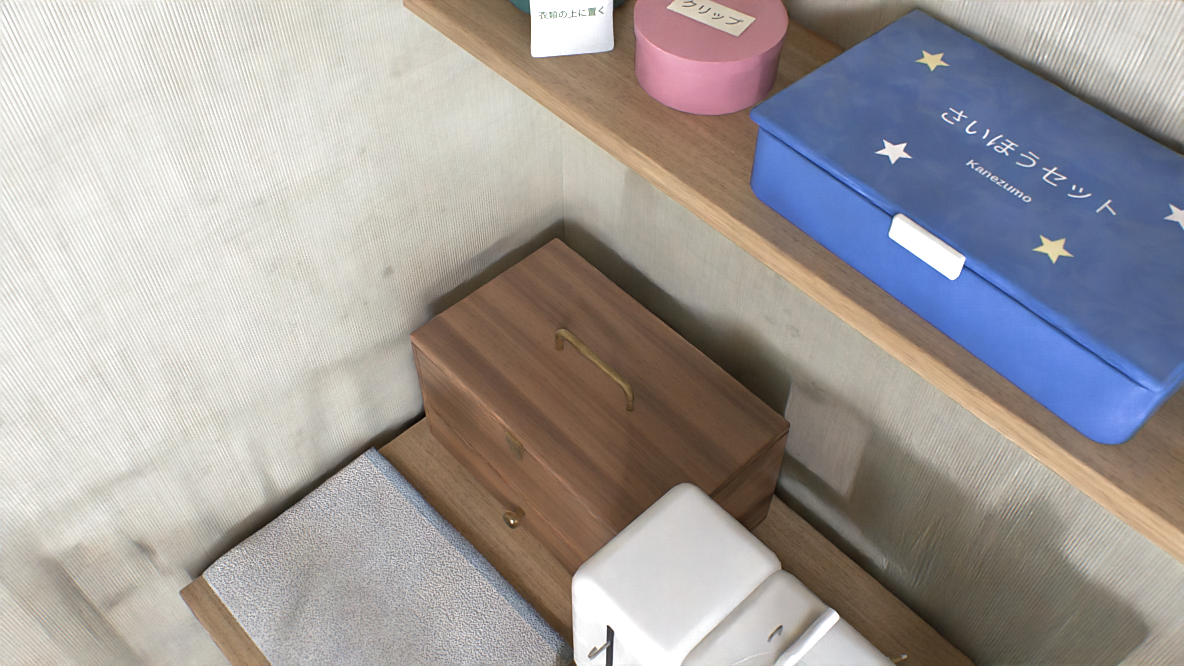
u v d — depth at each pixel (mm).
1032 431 505
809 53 687
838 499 999
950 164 533
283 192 811
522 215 1048
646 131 638
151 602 992
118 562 926
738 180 611
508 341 955
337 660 924
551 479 884
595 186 1022
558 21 661
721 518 696
